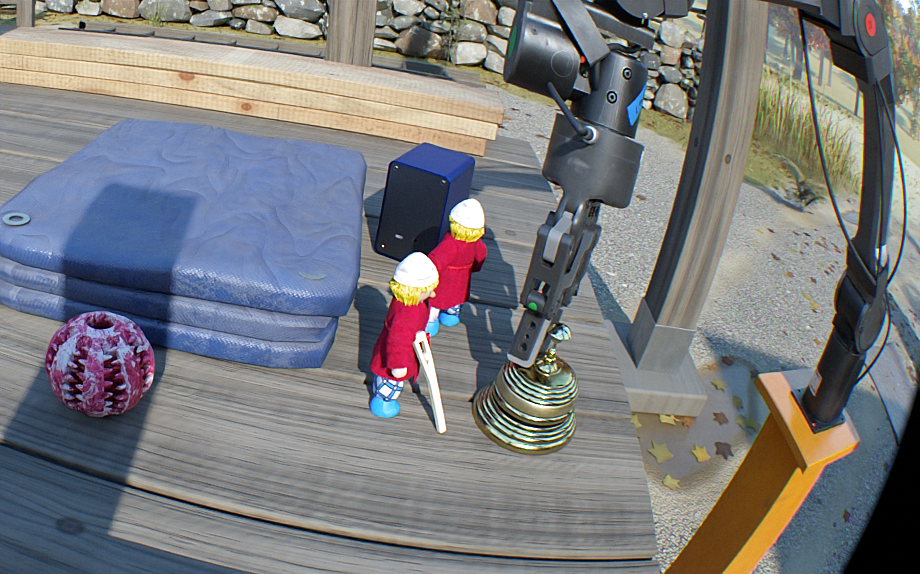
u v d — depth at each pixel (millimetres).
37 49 1202
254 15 5462
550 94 401
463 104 970
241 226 557
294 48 4859
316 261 509
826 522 590
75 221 563
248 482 393
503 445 404
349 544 340
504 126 3468
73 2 6026
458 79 4185
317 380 489
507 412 438
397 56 5094
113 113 1090
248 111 1104
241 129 1040
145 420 447
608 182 371
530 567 300
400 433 430
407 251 654
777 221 2346
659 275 1295
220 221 565
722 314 1596
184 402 466
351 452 415
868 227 272
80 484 388
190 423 445
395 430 433
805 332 1385
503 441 405
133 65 1150
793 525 676
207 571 327
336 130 1066
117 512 368
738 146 1044
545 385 398
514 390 409
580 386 459
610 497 338
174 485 390
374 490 381
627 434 394
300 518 363
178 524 360
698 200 1129
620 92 366
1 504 367
